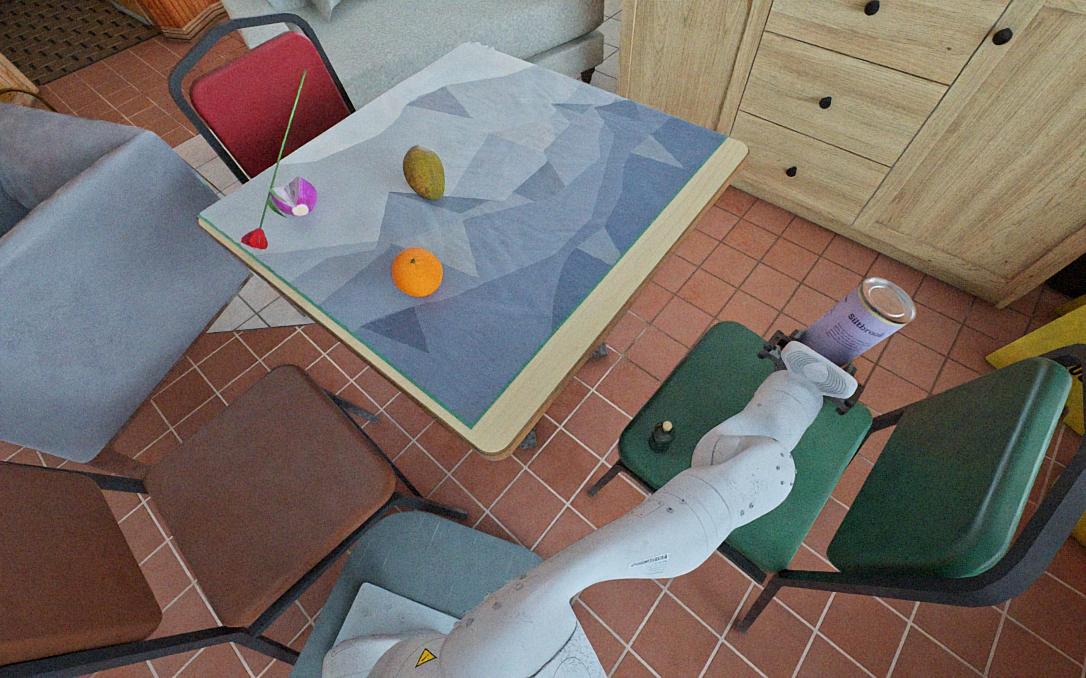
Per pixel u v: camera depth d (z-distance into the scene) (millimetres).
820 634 1060
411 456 1335
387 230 790
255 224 815
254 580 764
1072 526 409
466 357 648
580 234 760
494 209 803
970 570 448
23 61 2747
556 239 757
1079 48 998
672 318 1537
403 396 1438
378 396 1443
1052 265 1294
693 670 1037
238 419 921
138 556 1230
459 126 936
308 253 771
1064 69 1034
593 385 1423
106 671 1096
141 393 1130
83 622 560
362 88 1646
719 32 1468
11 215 1201
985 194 1291
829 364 547
